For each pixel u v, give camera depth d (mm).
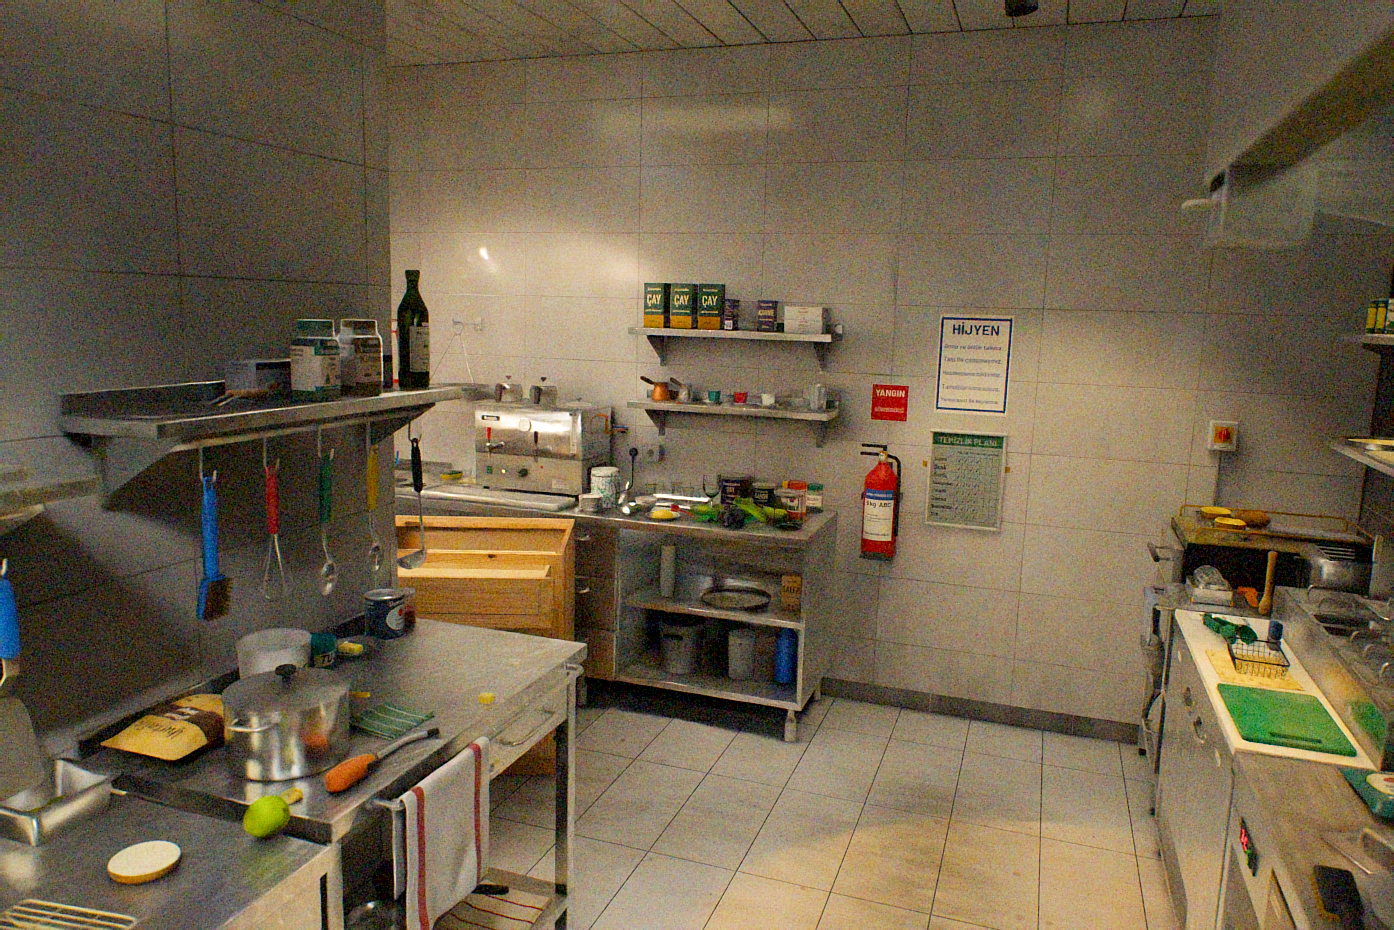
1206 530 3639
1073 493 4115
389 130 4968
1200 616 3079
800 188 4318
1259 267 3774
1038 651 4254
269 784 1816
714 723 4264
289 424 2370
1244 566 3410
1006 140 4011
